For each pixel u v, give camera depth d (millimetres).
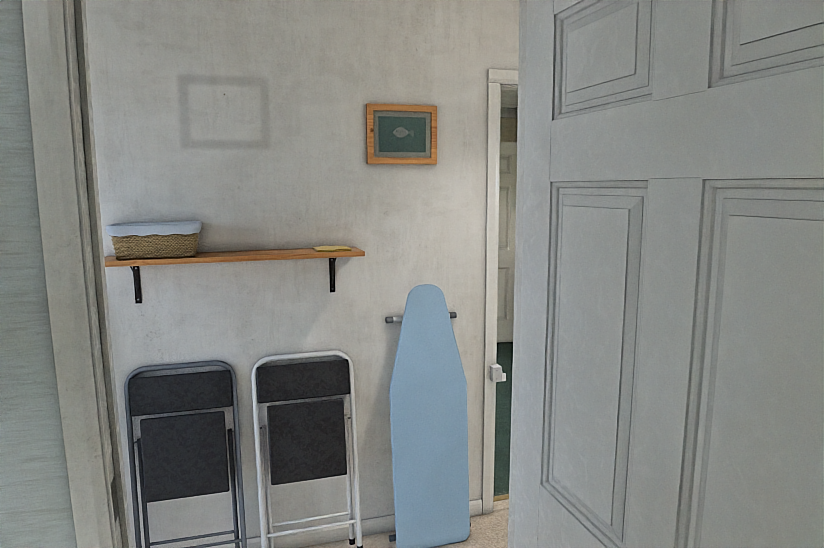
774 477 651
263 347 2340
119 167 2089
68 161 942
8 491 996
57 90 919
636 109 847
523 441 1253
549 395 1153
